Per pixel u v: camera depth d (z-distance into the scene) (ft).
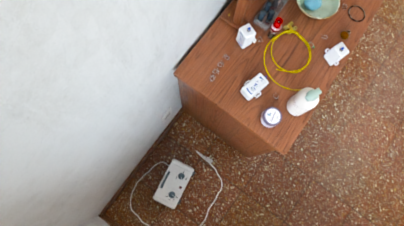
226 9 3.597
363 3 3.726
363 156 5.987
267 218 5.712
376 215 5.764
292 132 3.378
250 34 3.279
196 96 3.924
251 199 5.773
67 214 3.542
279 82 3.486
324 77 3.514
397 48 6.474
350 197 5.823
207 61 3.512
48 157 2.153
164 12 2.329
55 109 1.829
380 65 6.380
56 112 1.862
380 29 6.551
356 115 6.148
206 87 3.452
